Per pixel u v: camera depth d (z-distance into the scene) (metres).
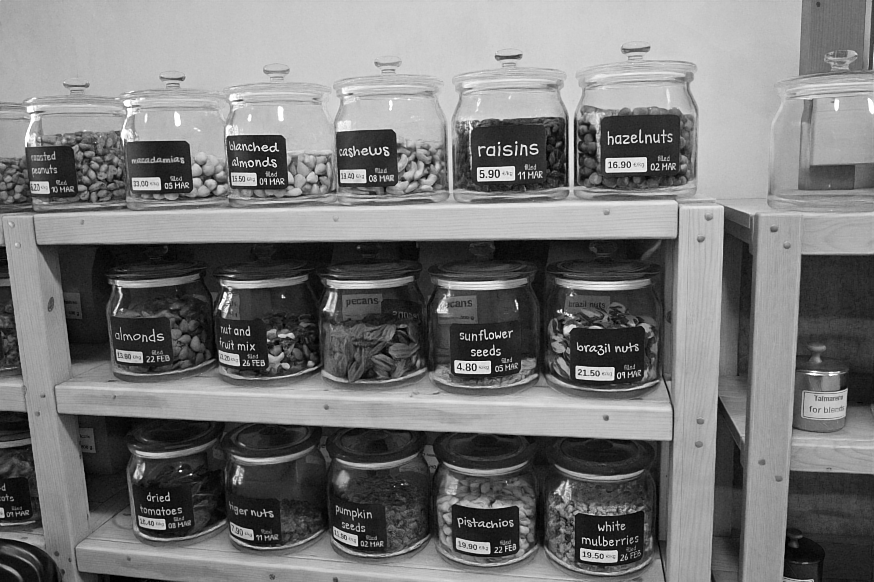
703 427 0.789
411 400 0.856
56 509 0.984
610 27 1.089
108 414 0.943
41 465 0.977
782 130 1.065
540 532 0.994
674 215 0.760
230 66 1.219
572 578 0.881
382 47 1.163
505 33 1.121
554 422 0.824
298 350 0.933
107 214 0.895
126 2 1.237
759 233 0.764
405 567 0.921
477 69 1.139
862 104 0.924
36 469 0.979
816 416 0.843
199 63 1.229
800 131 0.983
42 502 0.987
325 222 0.839
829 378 0.834
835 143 0.939
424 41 1.148
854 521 1.109
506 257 1.171
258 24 1.197
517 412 0.831
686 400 0.788
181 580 0.964
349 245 1.110
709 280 0.762
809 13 0.940
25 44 1.289
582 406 0.816
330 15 1.171
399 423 0.862
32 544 1.006
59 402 0.956
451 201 0.897
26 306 0.938
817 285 1.063
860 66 0.936
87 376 0.994
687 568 0.820
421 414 0.855
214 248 1.146
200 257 1.147
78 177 0.934
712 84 1.074
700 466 0.797
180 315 0.960
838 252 0.773
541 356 1.024
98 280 1.175
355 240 0.836
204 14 1.213
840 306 1.062
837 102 0.930
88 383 0.959
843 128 0.934
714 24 1.060
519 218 0.793
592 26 1.094
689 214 0.755
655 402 0.816
